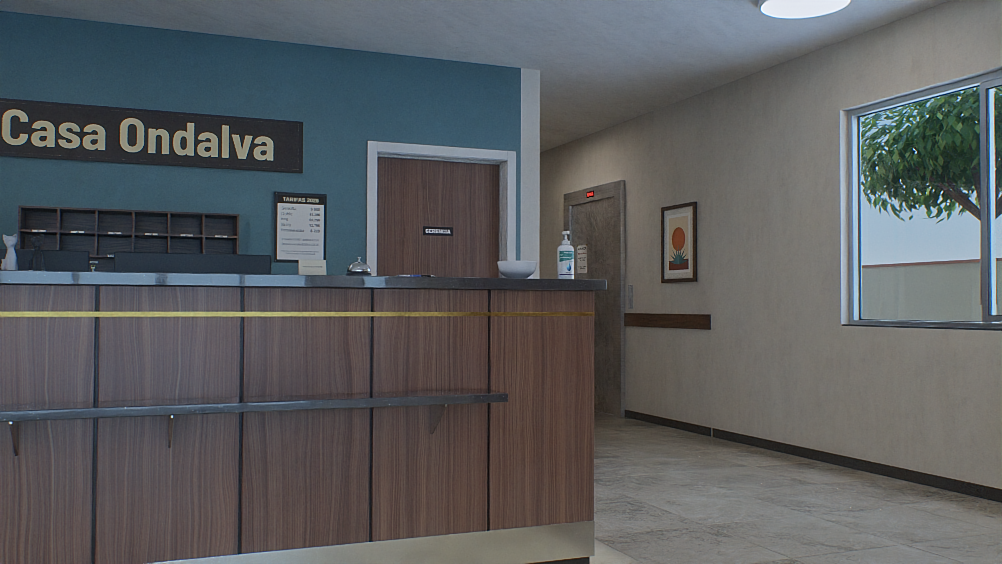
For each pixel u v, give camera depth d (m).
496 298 3.223
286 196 5.906
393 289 3.082
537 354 3.277
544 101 7.644
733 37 5.809
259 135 5.849
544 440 3.279
